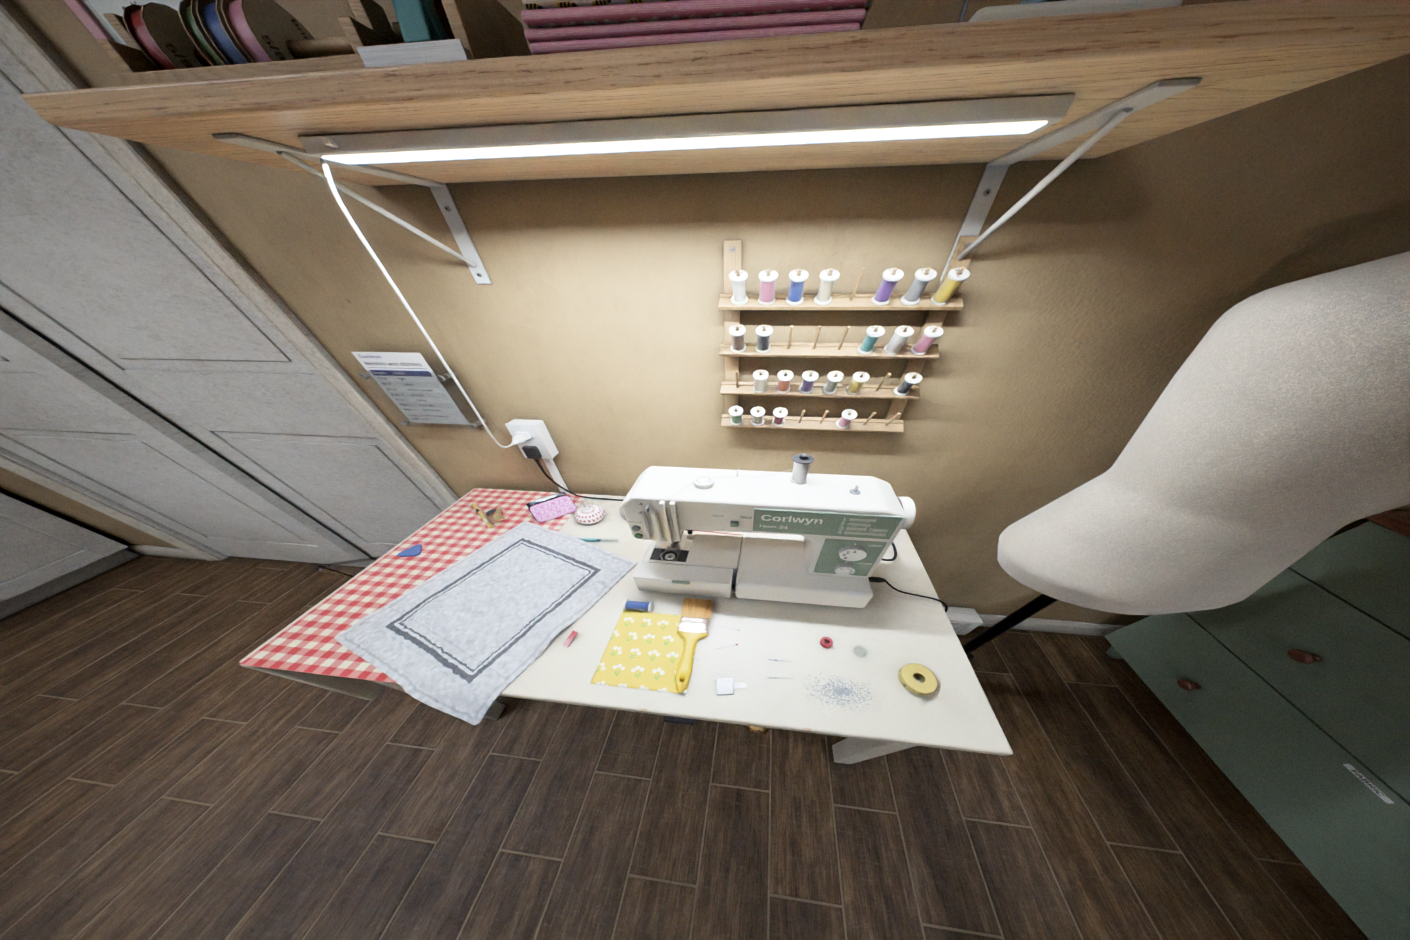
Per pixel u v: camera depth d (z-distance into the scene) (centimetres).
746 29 23.8
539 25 24.3
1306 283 29.4
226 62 28.1
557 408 73.5
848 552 50.3
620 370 65.1
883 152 35.7
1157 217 41.9
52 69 41.3
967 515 85.0
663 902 72.7
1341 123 35.3
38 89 48.1
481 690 49.1
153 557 161.9
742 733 98.8
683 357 61.8
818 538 50.5
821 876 75.6
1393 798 62.2
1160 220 42.1
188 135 29.1
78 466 115.3
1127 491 44.0
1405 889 60.3
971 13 32.8
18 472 116.3
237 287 59.9
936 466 74.4
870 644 54.7
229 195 50.4
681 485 50.2
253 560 159.6
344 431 94.2
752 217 46.0
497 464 89.2
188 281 66.9
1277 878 74.7
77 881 76.1
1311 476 32.8
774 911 71.6
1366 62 20.2
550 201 47.0
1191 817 83.0
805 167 41.0
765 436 73.2
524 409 74.6
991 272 47.7
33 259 66.9
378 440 96.3
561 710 104.4
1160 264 45.2
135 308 72.6
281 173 47.8
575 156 35.8
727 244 48.0
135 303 71.7
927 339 50.5
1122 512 44.6
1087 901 72.3
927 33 19.4
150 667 117.0
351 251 54.4
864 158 37.7
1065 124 28.9
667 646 54.7
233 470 110.8
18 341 77.4
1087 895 73.0
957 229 44.7
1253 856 77.5
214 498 121.9
